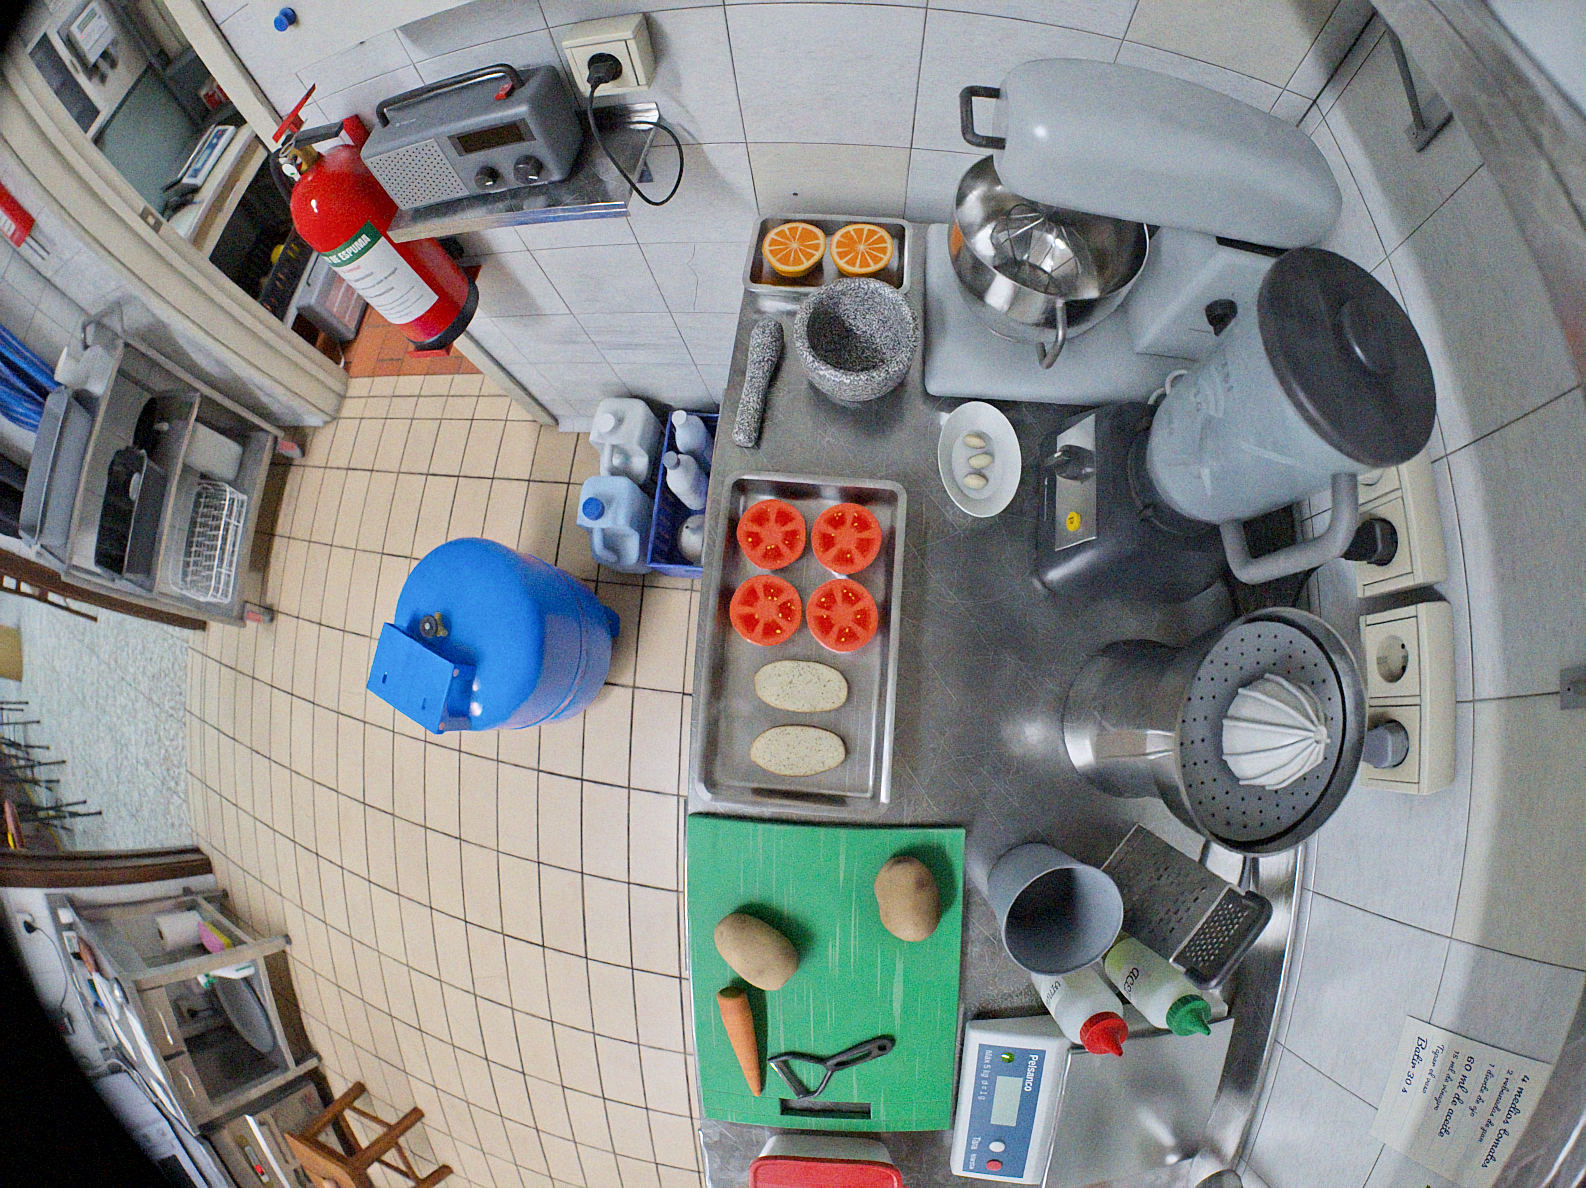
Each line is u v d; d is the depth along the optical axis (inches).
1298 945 17.95
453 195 21.42
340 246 21.01
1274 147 16.03
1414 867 13.51
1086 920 19.27
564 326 42.45
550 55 19.79
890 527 25.55
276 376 46.42
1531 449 11.64
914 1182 16.59
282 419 57.33
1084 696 22.83
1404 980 11.76
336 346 61.47
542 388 52.96
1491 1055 6.52
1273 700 13.96
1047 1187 14.20
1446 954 10.57
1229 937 15.58
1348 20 15.72
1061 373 26.73
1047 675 24.49
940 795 22.82
